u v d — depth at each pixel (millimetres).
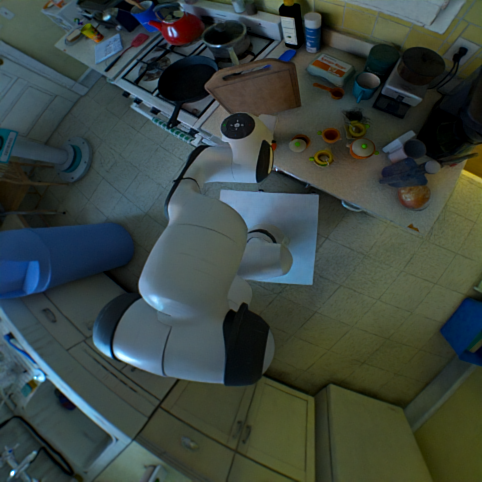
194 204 302
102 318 172
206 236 244
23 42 1290
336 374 1085
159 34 1038
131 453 365
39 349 555
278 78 584
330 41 858
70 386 481
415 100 616
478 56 559
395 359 1085
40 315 722
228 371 147
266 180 1648
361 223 1486
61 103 1945
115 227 1539
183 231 244
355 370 1084
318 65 782
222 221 276
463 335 928
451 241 1363
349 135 745
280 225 849
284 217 858
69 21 1230
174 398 655
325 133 741
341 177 720
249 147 460
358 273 1369
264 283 1401
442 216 1433
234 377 145
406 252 1381
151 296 174
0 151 1036
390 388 989
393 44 723
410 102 639
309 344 1203
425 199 626
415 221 650
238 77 539
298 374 1108
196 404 668
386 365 1074
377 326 1208
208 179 487
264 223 853
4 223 1216
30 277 754
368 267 1376
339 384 1047
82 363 613
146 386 655
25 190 1382
